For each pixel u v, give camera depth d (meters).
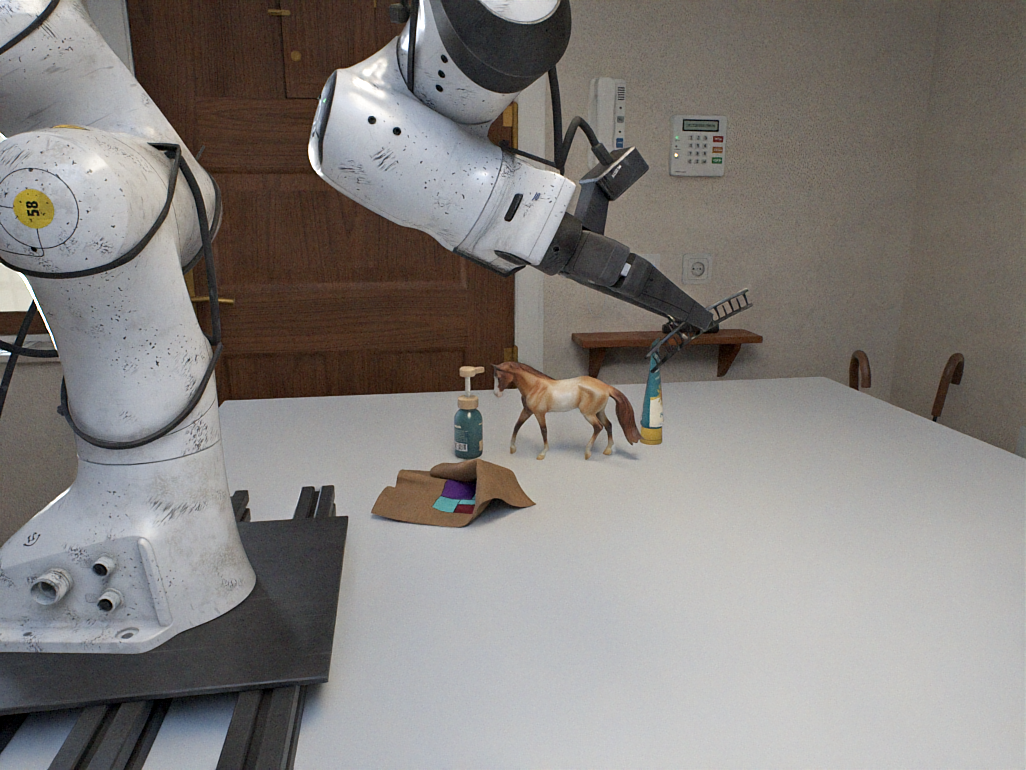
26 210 0.447
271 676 0.540
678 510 0.949
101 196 0.461
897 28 1.959
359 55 1.761
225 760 0.466
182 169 0.559
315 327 1.909
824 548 0.843
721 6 1.871
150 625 0.586
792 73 1.944
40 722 0.559
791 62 1.936
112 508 0.574
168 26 1.683
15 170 0.446
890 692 0.594
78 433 0.557
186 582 0.596
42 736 0.545
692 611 0.714
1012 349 1.781
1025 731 0.551
